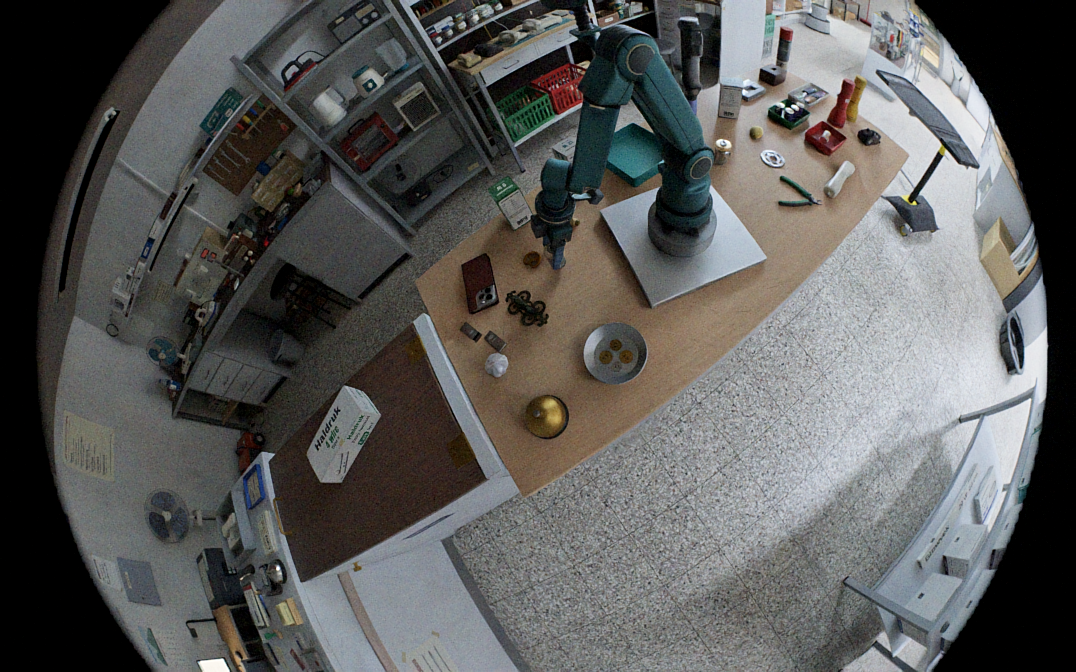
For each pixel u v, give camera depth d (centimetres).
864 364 105.9
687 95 57.1
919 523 68.0
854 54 155.1
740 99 61.6
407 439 66.1
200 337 151.7
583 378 60.4
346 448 65.1
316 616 59.5
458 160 221.1
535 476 57.2
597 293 65.1
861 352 108.0
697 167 41.0
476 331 70.8
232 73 85.0
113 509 58.6
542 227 52.0
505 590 127.6
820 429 107.0
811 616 78.4
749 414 120.9
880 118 129.9
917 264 102.2
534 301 69.2
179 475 139.3
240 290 144.5
